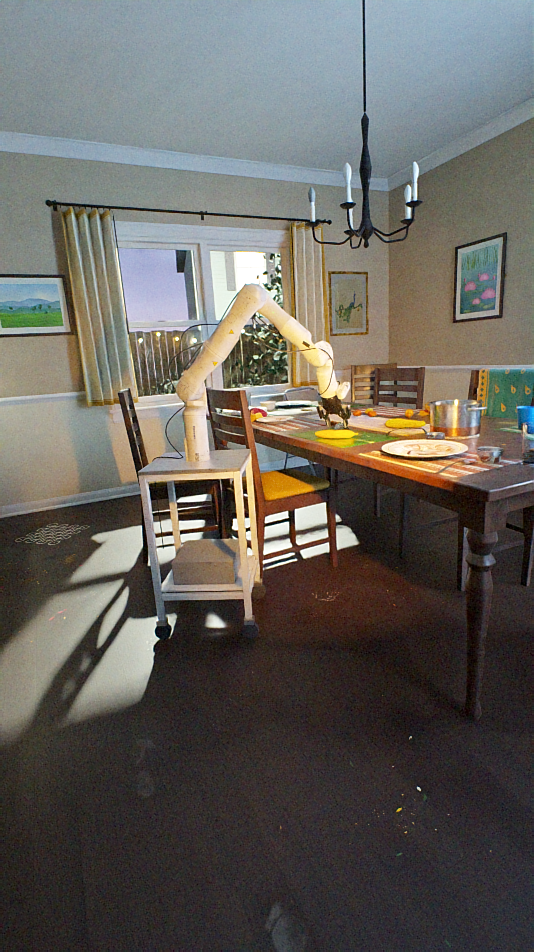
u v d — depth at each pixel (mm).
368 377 4686
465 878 1016
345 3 2243
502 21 2439
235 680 1685
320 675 1683
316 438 1986
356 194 4530
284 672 1711
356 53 2626
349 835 1121
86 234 3476
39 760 1393
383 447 1605
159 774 1320
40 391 3705
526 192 3431
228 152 3786
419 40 2548
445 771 1273
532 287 3506
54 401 3756
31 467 3785
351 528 3055
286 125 3400
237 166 3965
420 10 2321
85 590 2435
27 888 1050
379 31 2456
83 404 3858
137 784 1293
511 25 2474
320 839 1116
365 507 3444
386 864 1053
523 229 3496
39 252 3519
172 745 1417
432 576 2353
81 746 1434
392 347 4986
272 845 1109
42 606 2298
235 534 2522
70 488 3943
